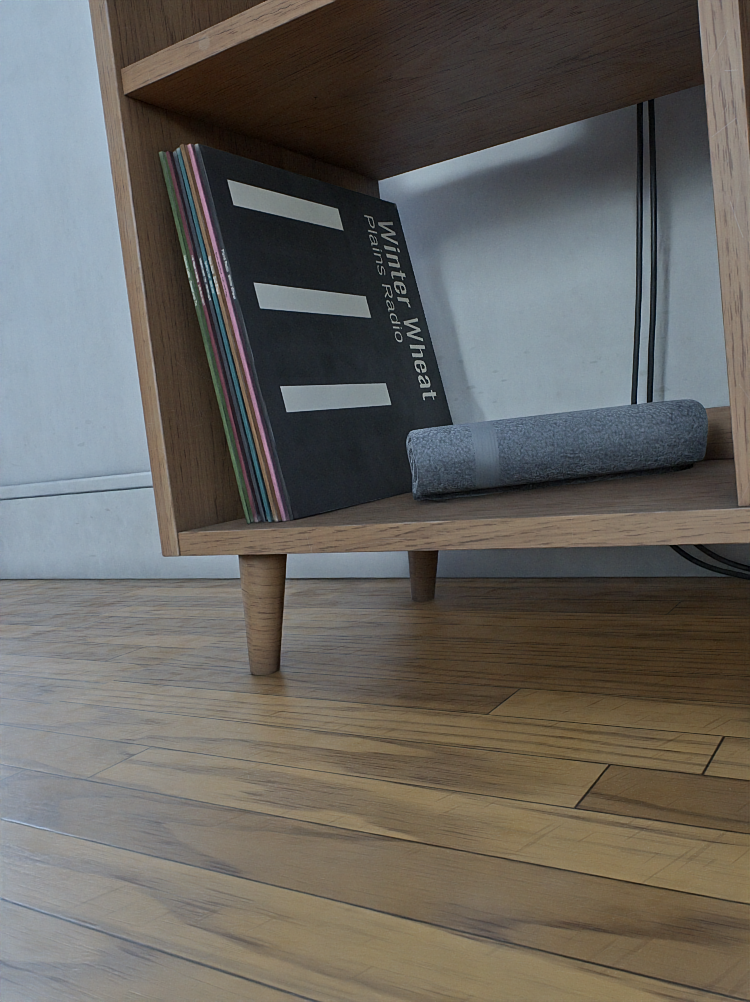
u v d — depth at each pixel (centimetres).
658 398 95.2
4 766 58.5
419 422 90.6
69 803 50.8
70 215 141.2
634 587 92.2
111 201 135.9
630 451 71.0
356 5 59.0
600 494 63.7
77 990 32.7
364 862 39.9
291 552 65.5
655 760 47.5
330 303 81.7
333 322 81.4
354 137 85.4
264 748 56.3
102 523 143.9
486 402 106.2
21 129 144.9
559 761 48.9
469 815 43.5
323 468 75.2
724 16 45.8
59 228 143.0
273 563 72.3
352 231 87.9
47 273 146.0
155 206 71.6
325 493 74.6
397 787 47.8
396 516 64.6
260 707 65.1
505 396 104.7
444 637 80.0
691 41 71.4
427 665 71.4
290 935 34.7
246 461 72.3
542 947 32.1
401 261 95.0
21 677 83.1
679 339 93.2
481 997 29.7
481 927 33.8
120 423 141.1
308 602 104.5
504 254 102.5
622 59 73.5
